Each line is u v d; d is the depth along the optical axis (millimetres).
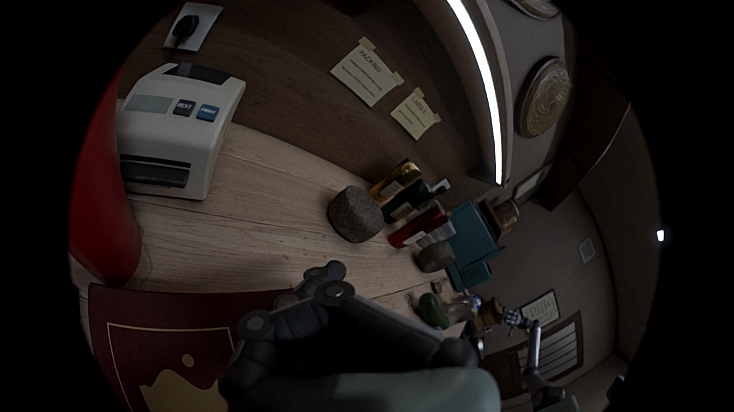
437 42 169
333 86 241
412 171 422
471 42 111
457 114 354
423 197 404
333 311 59
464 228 650
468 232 636
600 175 429
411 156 477
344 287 69
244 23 66
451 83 265
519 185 948
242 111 213
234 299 95
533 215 1414
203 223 136
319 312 58
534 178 911
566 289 972
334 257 269
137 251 56
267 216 211
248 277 156
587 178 666
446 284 617
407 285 391
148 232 75
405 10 107
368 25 137
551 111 279
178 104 53
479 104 273
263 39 111
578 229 930
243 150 222
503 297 1564
